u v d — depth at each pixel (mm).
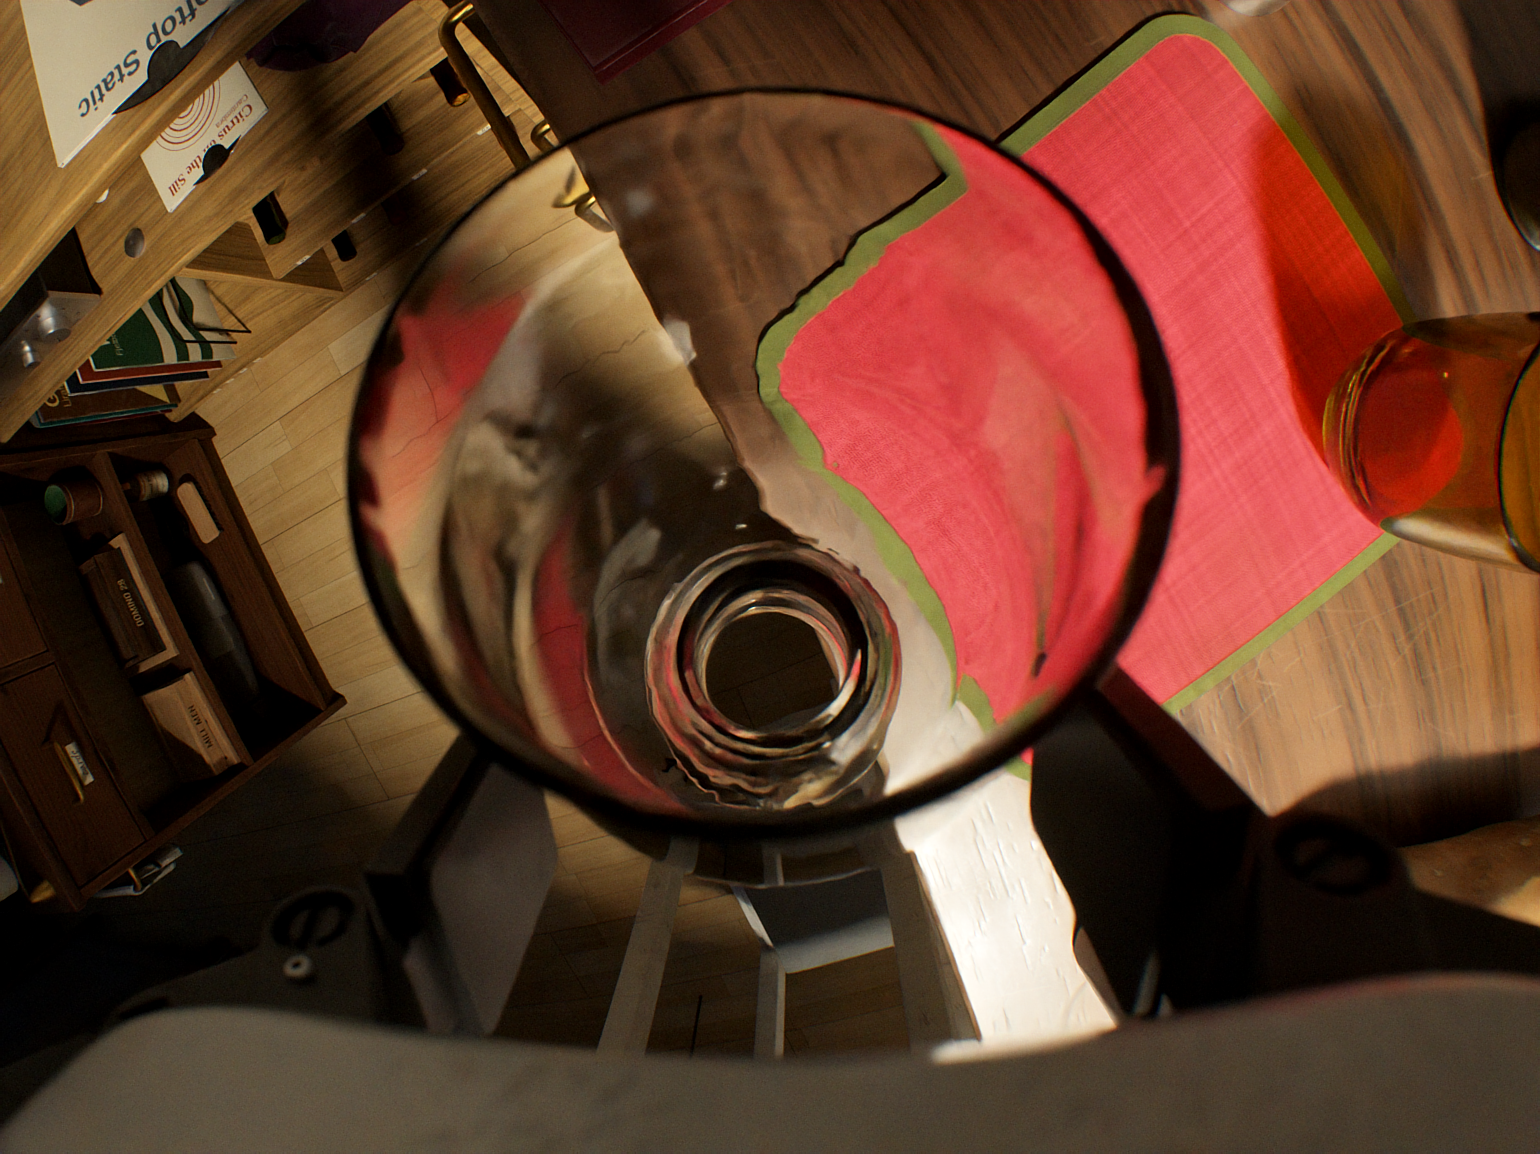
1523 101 122
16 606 894
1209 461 191
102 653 1185
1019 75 202
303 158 745
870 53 220
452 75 829
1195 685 198
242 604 1384
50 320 820
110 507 1163
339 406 1336
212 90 766
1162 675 203
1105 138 192
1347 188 158
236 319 1289
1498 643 144
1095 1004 218
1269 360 178
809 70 229
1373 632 168
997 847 233
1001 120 207
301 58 700
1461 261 142
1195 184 181
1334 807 175
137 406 1262
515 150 366
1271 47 162
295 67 709
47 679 885
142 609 1150
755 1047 817
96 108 554
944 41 210
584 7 236
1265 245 173
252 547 1421
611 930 1269
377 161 935
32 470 1058
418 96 903
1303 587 178
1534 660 137
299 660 1358
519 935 87
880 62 220
